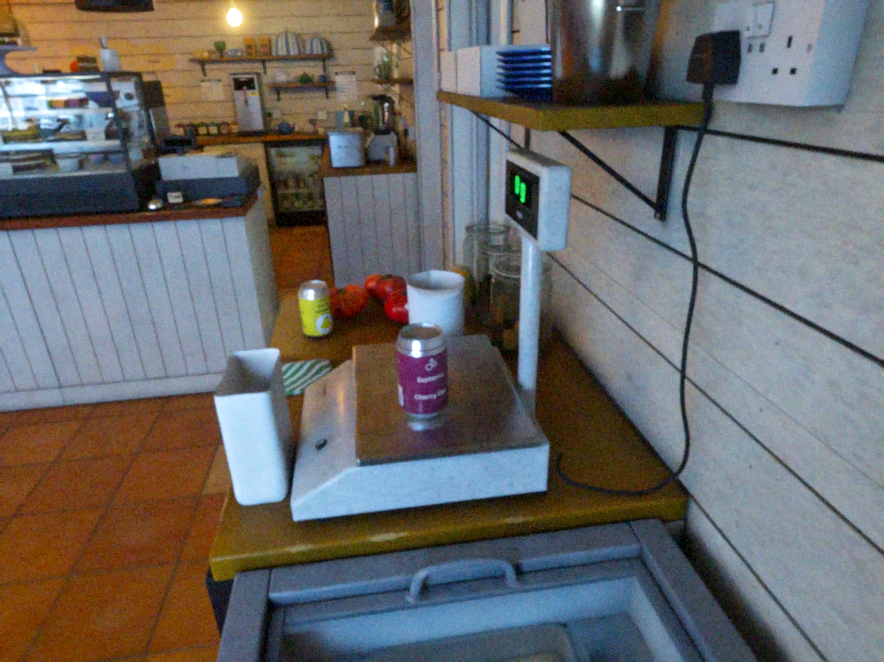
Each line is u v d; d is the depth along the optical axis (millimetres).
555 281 1238
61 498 2202
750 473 640
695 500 765
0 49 2275
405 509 756
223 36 5738
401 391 753
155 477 2300
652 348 840
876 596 487
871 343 471
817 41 452
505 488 748
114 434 2590
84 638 1644
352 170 3579
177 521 2067
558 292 1225
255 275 2761
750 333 619
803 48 465
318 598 675
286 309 1416
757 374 613
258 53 5840
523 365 840
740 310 632
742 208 614
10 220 2441
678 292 755
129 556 1922
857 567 504
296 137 5648
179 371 2855
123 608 1734
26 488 2262
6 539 2012
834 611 535
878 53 443
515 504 759
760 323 602
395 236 3786
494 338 1190
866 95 456
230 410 709
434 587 686
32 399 2793
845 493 510
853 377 491
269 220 6016
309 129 5749
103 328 2714
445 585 688
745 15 529
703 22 654
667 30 728
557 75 685
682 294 745
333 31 5856
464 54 1027
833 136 491
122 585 1813
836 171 490
